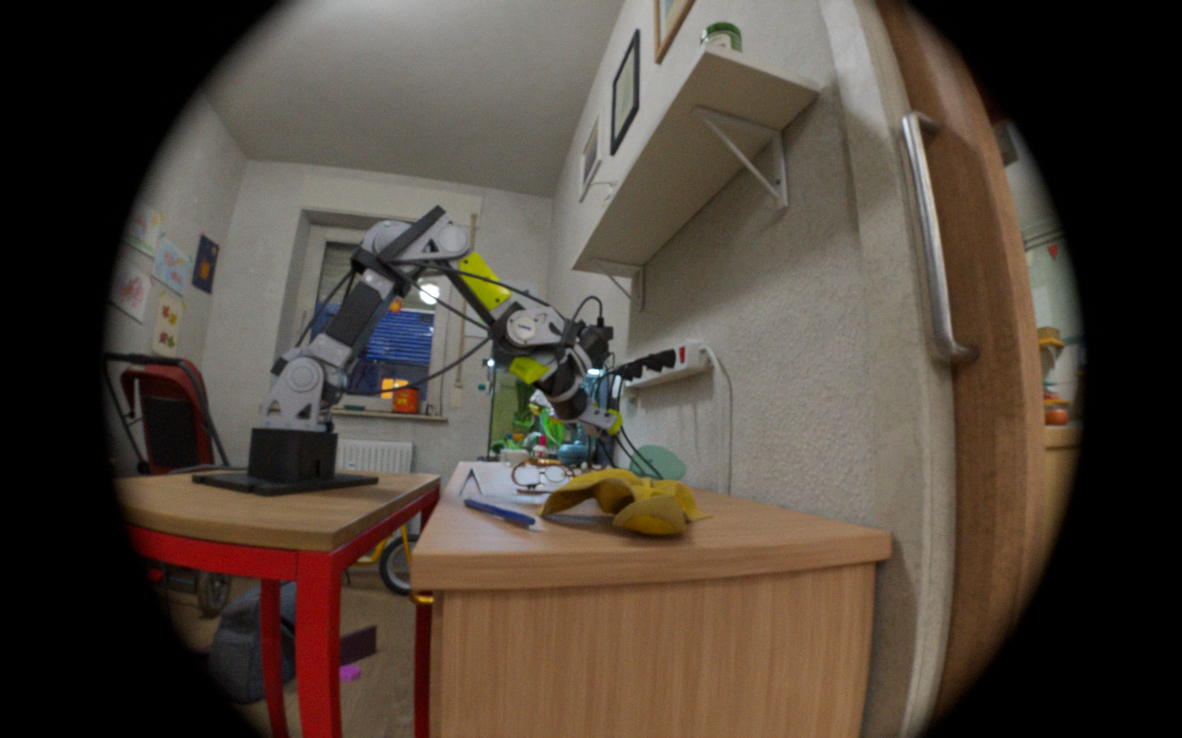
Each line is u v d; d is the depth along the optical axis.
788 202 0.553
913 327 0.357
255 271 2.353
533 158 2.477
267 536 0.280
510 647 0.274
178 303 1.935
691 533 0.345
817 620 0.338
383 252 0.516
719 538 0.330
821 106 0.493
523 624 0.278
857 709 0.340
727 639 0.315
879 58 0.402
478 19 1.547
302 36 1.543
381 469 2.317
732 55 0.454
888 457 0.372
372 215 2.579
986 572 0.309
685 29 0.910
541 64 1.784
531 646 0.277
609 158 1.491
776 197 0.553
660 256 0.972
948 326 0.331
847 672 0.341
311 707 0.268
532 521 0.330
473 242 2.730
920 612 0.320
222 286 2.290
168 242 1.777
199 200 1.983
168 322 1.865
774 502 0.538
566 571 0.275
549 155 2.444
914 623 0.322
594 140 1.730
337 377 0.498
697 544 0.308
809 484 0.482
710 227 0.757
